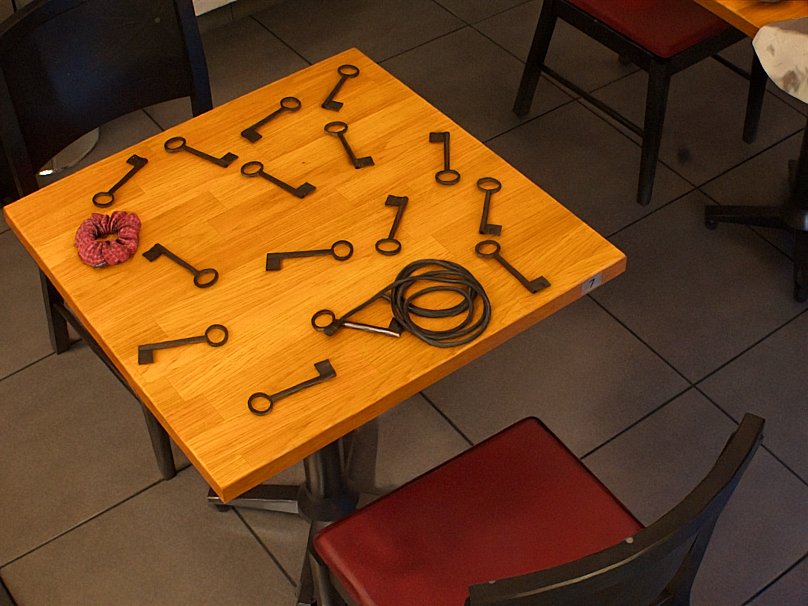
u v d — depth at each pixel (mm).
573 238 1945
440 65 3563
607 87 3481
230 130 2150
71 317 2627
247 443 1683
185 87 2547
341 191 2031
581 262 1908
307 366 1775
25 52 2301
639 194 3121
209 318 1843
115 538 2479
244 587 2399
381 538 1915
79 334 2603
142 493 2556
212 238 1962
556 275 1890
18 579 2409
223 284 1891
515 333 1851
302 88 2228
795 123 3365
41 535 2484
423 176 2053
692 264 2987
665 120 3374
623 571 1437
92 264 1919
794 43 2309
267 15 3770
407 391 1766
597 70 3537
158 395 1743
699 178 3205
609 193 3168
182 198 2030
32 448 2640
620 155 3272
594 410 2686
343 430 1726
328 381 1756
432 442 2637
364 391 1742
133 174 2069
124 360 1789
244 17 3766
